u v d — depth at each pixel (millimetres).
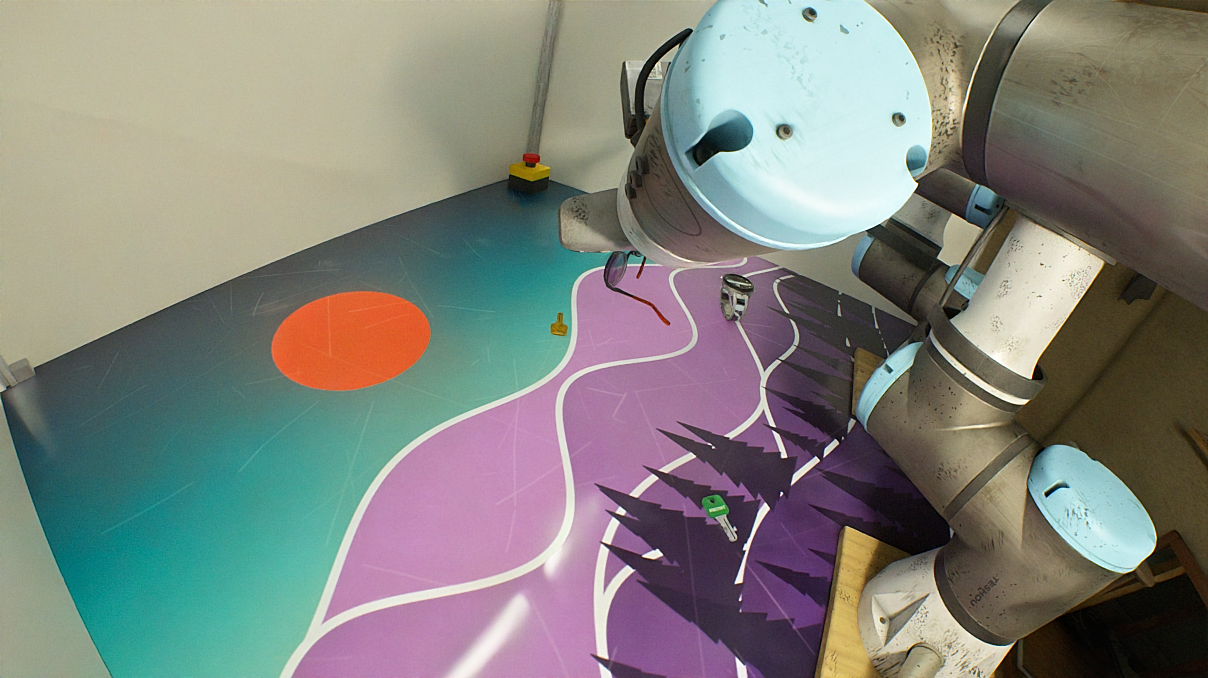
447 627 283
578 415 489
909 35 99
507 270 715
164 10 339
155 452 321
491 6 770
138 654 199
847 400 596
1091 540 174
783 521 413
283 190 581
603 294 708
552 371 540
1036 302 225
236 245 545
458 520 358
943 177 378
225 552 276
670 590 340
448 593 304
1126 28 64
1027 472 225
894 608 295
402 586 300
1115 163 69
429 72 726
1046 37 78
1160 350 962
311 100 558
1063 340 1245
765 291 828
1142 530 170
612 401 517
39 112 278
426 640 271
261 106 495
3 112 252
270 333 488
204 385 399
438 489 379
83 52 291
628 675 277
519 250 778
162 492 294
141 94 357
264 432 377
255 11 427
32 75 262
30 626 142
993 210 348
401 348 519
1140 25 62
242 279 561
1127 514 180
